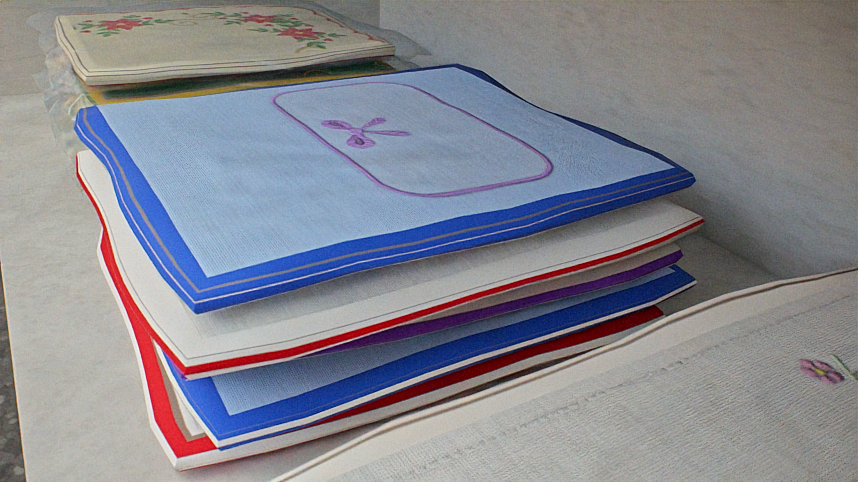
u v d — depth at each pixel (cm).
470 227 32.6
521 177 37.4
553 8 65.0
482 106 47.6
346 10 91.5
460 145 40.5
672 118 55.7
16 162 60.7
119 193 33.6
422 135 41.5
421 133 41.8
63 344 39.1
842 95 44.0
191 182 34.2
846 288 28.4
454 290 31.9
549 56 66.8
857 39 42.6
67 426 33.6
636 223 38.0
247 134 40.2
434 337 35.0
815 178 46.6
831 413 20.8
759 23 47.8
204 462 30.7
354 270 29.6
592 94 62.8
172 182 34.2
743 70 49.6
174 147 37.9
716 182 53.3
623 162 40.2
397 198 33.9
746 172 50.9
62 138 66.2
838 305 26.9
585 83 63.3
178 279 27.8
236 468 31.9
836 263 46.4
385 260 30.2
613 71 60.1
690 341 24.1
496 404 20.9
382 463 18.5
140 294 29.5
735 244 52.9
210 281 27.4
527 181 37.0
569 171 38.6
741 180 51.4
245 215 31.7
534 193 36.0
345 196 33.8
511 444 19.3
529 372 39.1
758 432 20.1
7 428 44.3
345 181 35.2
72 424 33.8
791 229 48.7
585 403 20.9
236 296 27.5
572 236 36.3
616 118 60.9
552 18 65.4
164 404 33.2
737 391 21.6
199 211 31.8
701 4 51.5
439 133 42.0
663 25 54.7
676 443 19.5
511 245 34.9
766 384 22.0
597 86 62.1
